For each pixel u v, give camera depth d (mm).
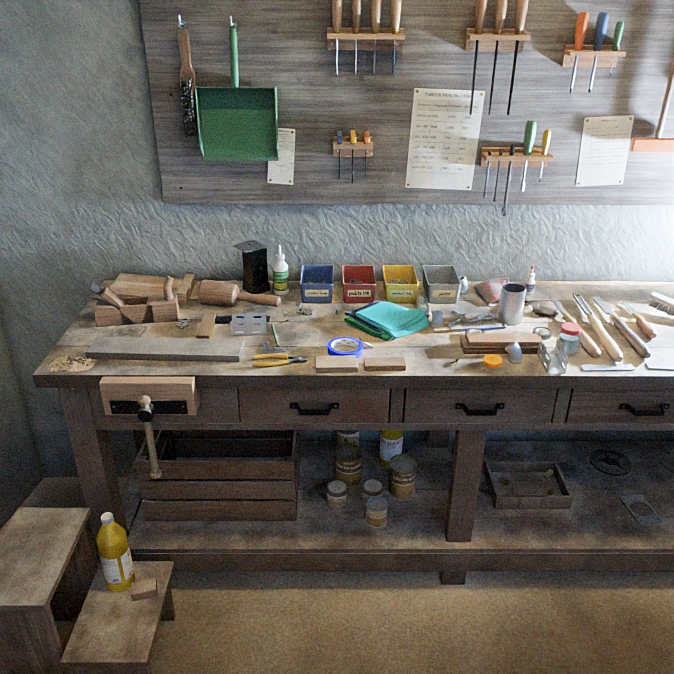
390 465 2257
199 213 2135
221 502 2131
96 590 1907
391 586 2197
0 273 2232
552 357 1800
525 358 1796
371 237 2179
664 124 1980
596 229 2171
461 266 2232
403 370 1734
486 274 2247
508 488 2319
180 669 1928
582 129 1985
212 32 1849
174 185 2059
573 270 2242
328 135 1989
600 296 2153
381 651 1984
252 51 1874
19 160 2048
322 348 1837
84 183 2084
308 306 2073
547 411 1824
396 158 2024
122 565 1858
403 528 2159
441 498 2285
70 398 1789
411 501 2271
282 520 2171
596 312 2049
